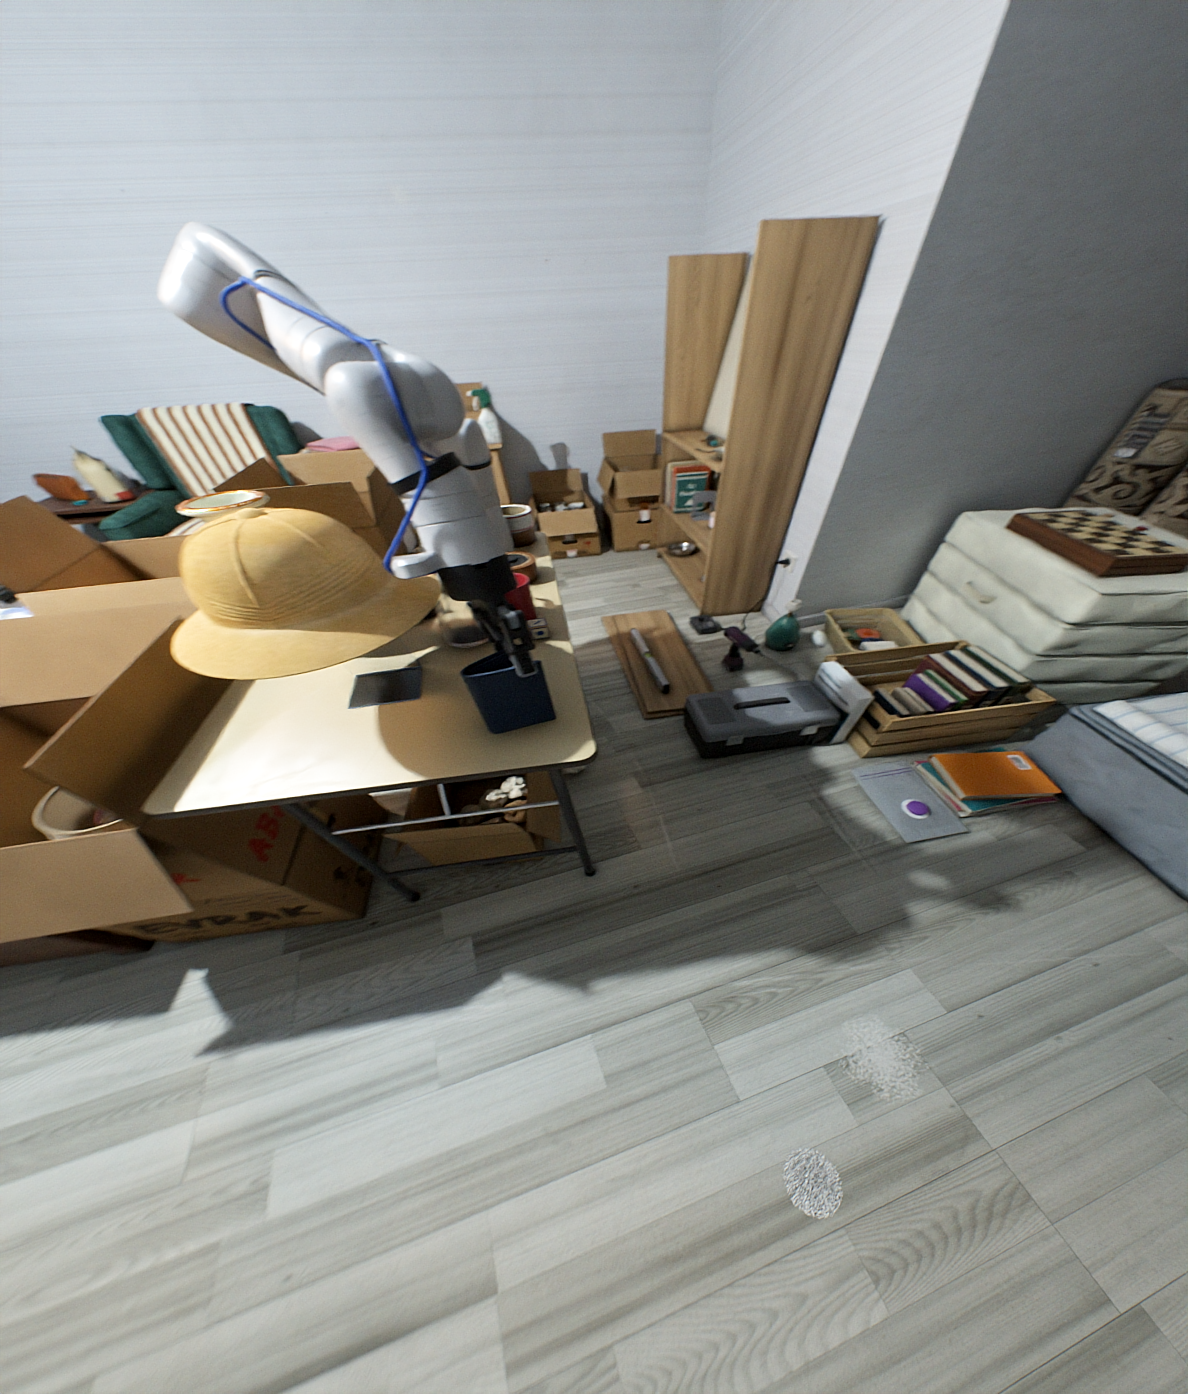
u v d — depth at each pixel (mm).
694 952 995
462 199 1772
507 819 1238
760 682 1705
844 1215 699
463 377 2236
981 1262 660
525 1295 653
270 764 598
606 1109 803
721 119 1643
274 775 582
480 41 1502
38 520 952
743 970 964
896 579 1921
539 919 1063
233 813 755
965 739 1392
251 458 2172
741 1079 827
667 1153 758
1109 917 1016
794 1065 840
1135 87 897
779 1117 786
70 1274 685
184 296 449
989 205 979
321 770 586
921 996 915
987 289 1113
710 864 1152
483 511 447
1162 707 1140
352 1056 877
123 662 798
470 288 1980
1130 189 1034
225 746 627
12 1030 933
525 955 1004
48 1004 967
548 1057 863
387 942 1037
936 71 895
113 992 980
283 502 802
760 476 1553
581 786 1360
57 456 2263
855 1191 717
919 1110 786
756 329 1209
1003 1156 740
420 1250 689
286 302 391
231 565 418
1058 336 1266
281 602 439
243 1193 742
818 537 1599
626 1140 772
